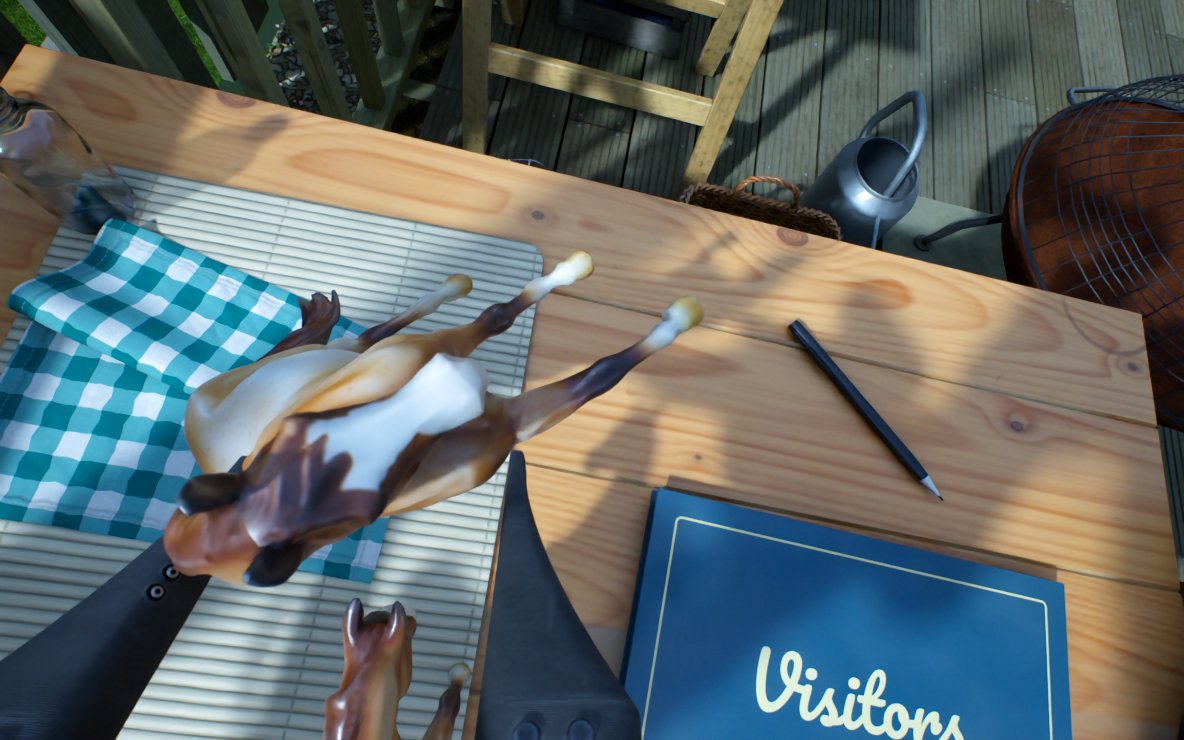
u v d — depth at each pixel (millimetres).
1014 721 331
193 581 136
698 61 1369
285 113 395
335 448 89
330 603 308
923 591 346
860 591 340
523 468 158
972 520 379
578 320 381
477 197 397
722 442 370
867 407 383
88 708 107
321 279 360
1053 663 344
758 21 952
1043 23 1641
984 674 337
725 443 370
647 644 315
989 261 1316
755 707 314
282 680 295
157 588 125
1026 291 441
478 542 328
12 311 332
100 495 306
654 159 1310
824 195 1176
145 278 344
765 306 404
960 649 339
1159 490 406
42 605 290
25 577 292
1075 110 1011
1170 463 1268
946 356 414
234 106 391
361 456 91
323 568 312
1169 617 379
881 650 332
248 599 304
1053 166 1076
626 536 344
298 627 303
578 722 100
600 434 360
